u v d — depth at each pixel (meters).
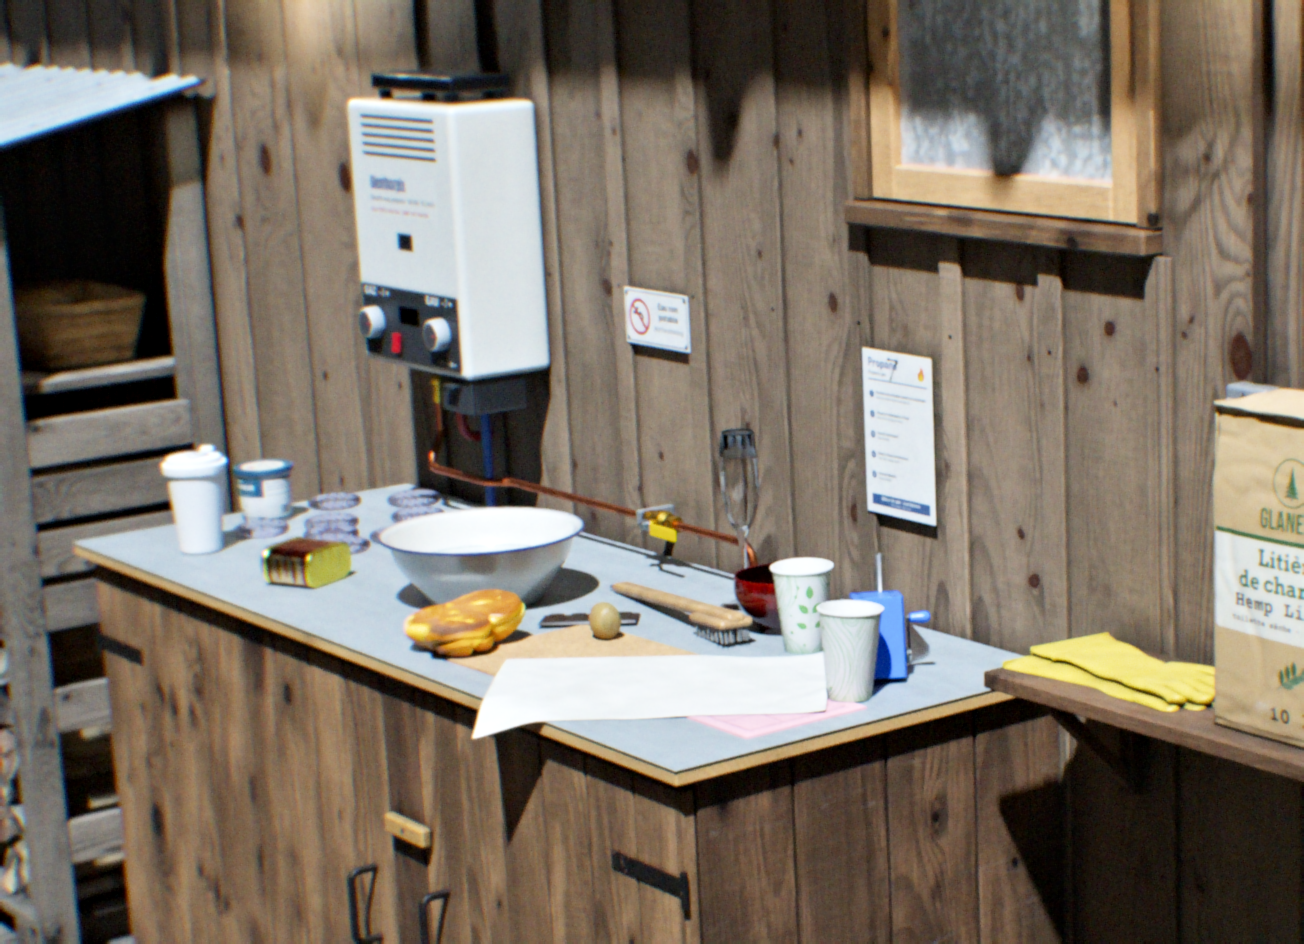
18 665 5.156
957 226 3.539
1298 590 2.979
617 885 3.382
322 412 5.027
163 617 4.286
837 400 3.842
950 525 3.686
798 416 3.918
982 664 3.582
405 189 4.337
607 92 4.131
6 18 5.803
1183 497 3.349
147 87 5.181
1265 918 3.365
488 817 3.601
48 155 5.772
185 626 4.229
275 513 4.531
